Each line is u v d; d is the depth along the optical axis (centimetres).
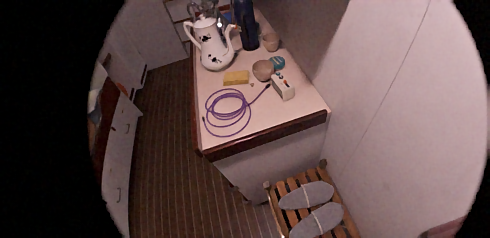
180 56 238.6
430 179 30.6
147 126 173.1
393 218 45.6
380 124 40.7
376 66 36.1
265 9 105.2
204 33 64.6
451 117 23.7
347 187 71.1
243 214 122.8
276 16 89.2
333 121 64.8
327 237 71.4
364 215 63.1
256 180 86.7
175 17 199.8
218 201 128.5
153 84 213.8
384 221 50.6
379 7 29.9
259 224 118.7
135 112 169.7
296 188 84.5
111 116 130.1
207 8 76.8
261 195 108.0
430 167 30.0
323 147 84.3
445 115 24.7
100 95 119.9
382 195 48.1
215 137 58.4
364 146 50.1
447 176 26.7
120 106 146.8
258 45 89.2
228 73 74.8
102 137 112.7
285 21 79.2
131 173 141.9
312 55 64.1
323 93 65.4
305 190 77.0
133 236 110.2
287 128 57.1
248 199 104.9
